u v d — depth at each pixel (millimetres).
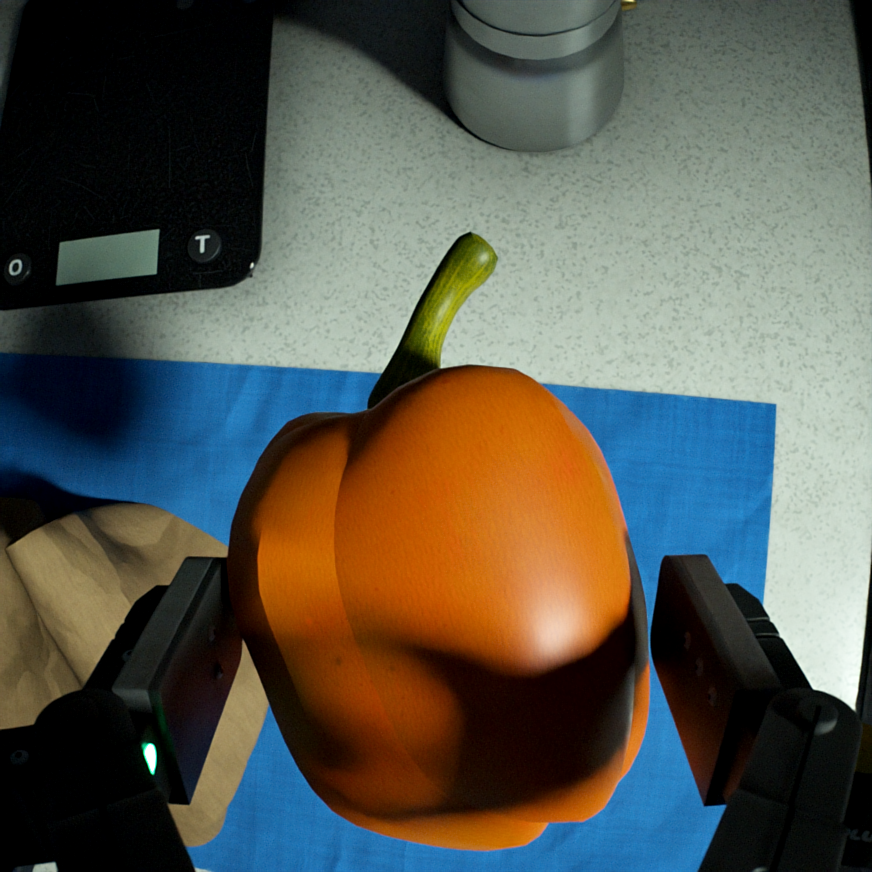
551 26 272
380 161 378
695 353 350
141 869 60
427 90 378
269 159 386
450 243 369
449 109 376
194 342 383
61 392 390
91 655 297
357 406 367
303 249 379
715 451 344
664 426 348
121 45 379
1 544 377
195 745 104
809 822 62
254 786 359
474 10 278
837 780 72
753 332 347
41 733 82
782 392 343
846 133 348
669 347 352
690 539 342
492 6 265
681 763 334
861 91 348
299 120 386
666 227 356
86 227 371
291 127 386
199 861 359
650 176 359
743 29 359
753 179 352
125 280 365
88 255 369
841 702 83
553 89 315
